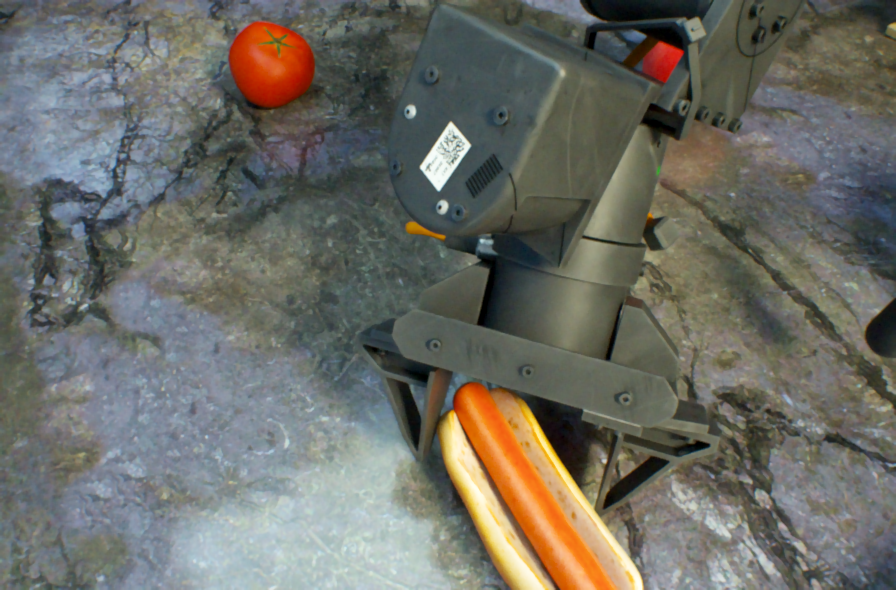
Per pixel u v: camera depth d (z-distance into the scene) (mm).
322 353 441
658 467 333
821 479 373
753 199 516
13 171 575
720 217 505
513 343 301
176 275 490
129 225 526
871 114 576
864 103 586
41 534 371
